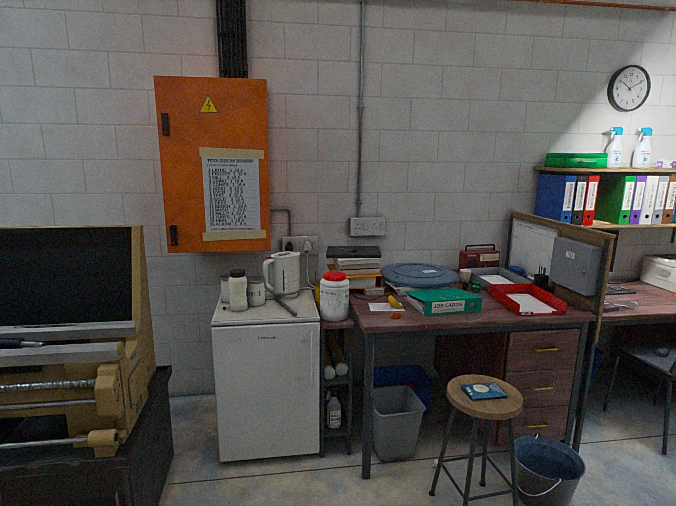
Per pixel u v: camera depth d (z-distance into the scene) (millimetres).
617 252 3251
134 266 2135
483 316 2181
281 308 2318
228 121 2304
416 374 3054
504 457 2428
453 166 2907
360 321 2111
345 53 2642
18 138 2484
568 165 2750
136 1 2416
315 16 2569
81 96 2482
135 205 2662
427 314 2184
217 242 2442
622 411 2875
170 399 2957
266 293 2559
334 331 3054
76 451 1734
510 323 2145
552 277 2486
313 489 2183
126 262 2218
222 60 2549
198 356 2946
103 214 2646
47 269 2168
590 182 2769
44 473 1642
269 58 2585
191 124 2280
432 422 2736
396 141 2812
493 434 2332
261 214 2443
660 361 2533
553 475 2209
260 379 2229
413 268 2742
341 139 2756
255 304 2340
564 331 2209
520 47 2792
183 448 2473
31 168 2529
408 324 2069
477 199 2987
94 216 2641
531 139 2946
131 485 1710
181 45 2499
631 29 2874
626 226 2868
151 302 2814
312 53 2614
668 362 2522
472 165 2926
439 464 2094
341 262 2474
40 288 2184
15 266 2142
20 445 1632
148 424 1937
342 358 2452
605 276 2176
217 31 2457
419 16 2657
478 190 2973
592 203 2806
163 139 2276
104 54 2451
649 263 3162
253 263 2855
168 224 2379
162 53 2494
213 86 2254
